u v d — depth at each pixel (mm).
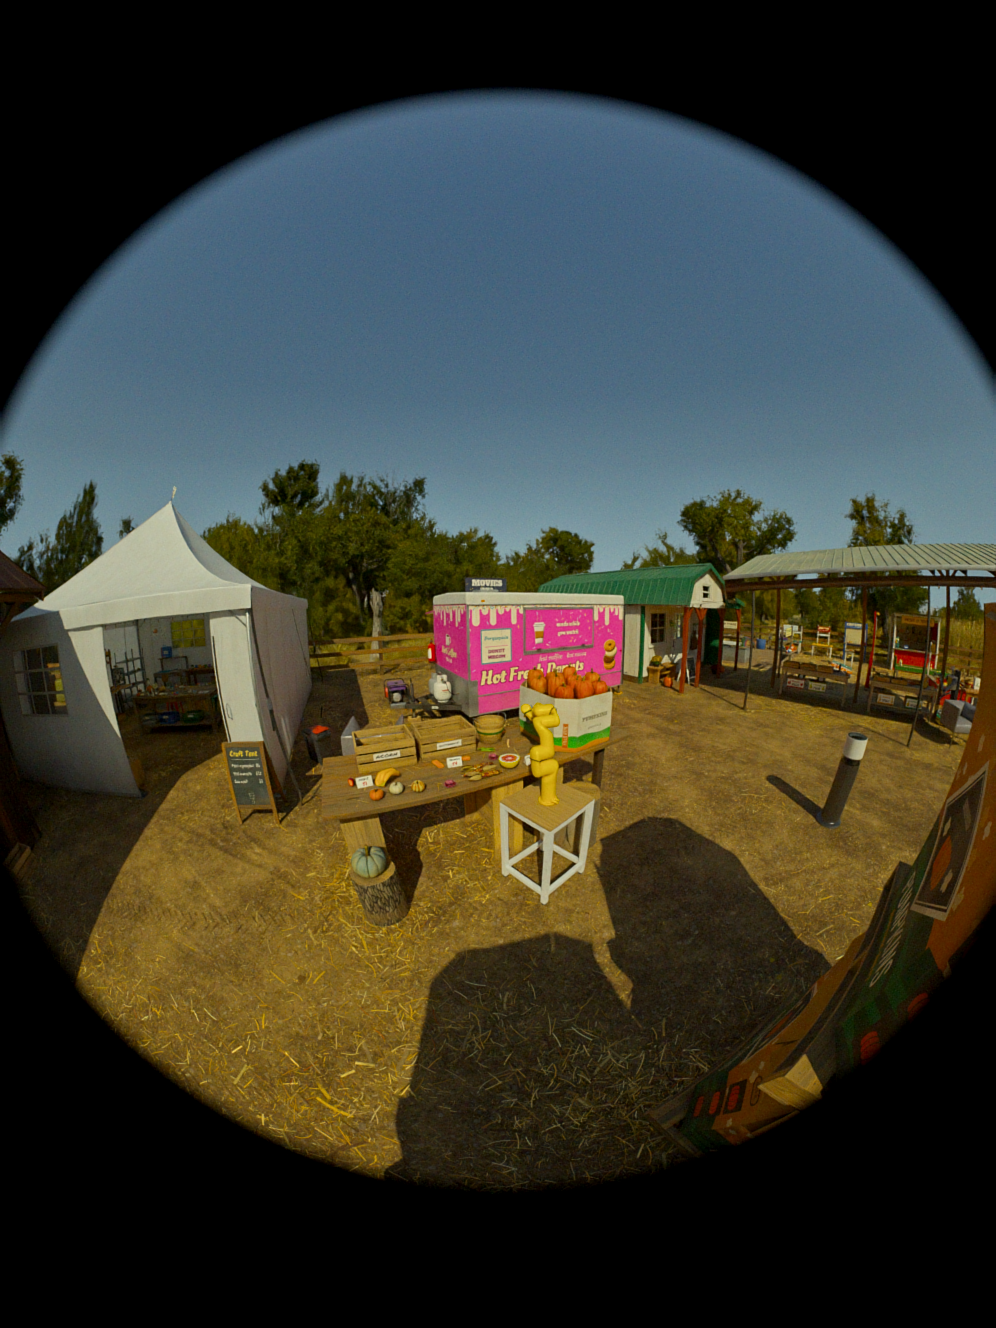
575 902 1733
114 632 3572
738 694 6282
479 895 1836
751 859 1730
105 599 1682
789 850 1642
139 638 4701
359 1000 828
